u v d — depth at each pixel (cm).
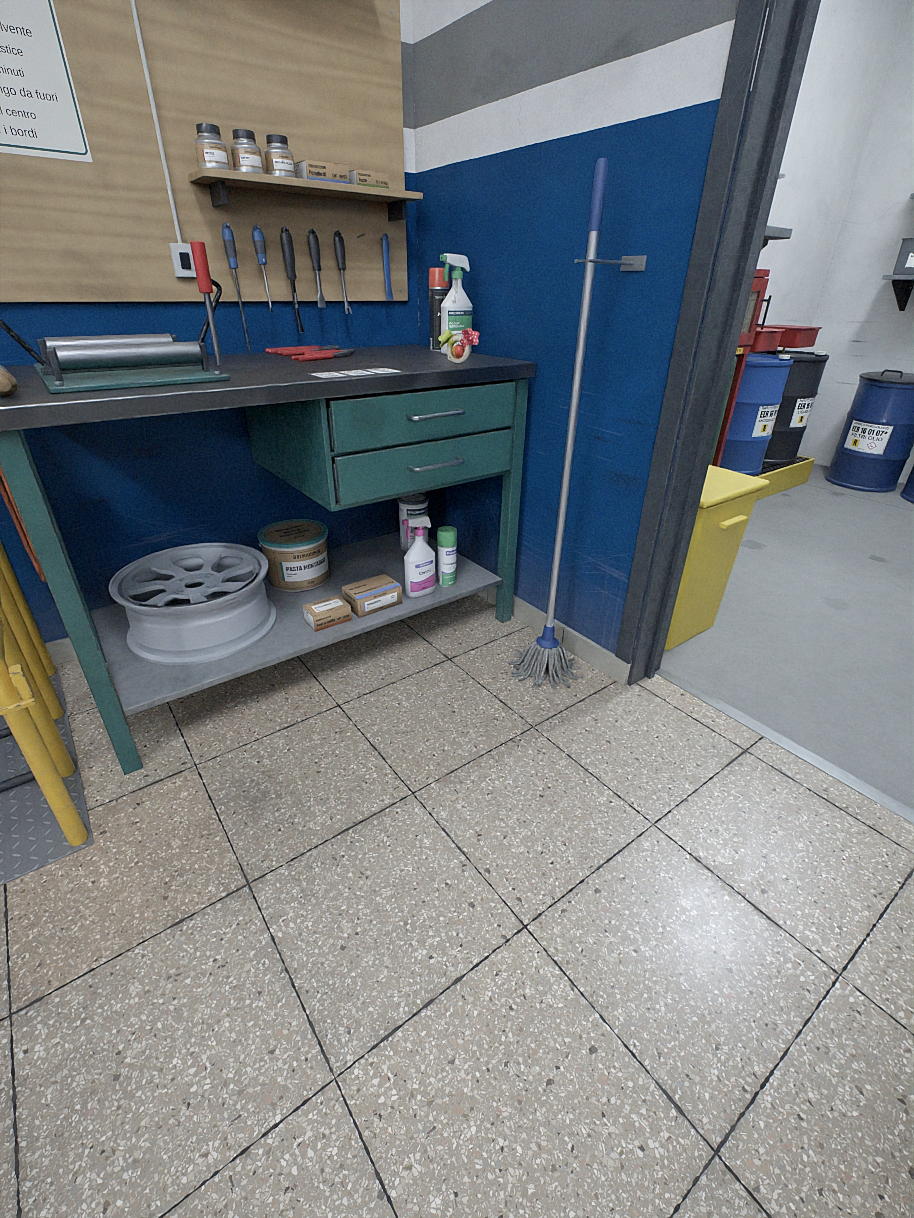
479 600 217.8
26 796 132.0
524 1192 75.7
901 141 313.2
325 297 180.8
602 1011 94.7
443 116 166.0
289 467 158.2
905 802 134.2
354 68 160.1
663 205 122.1
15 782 133.4
